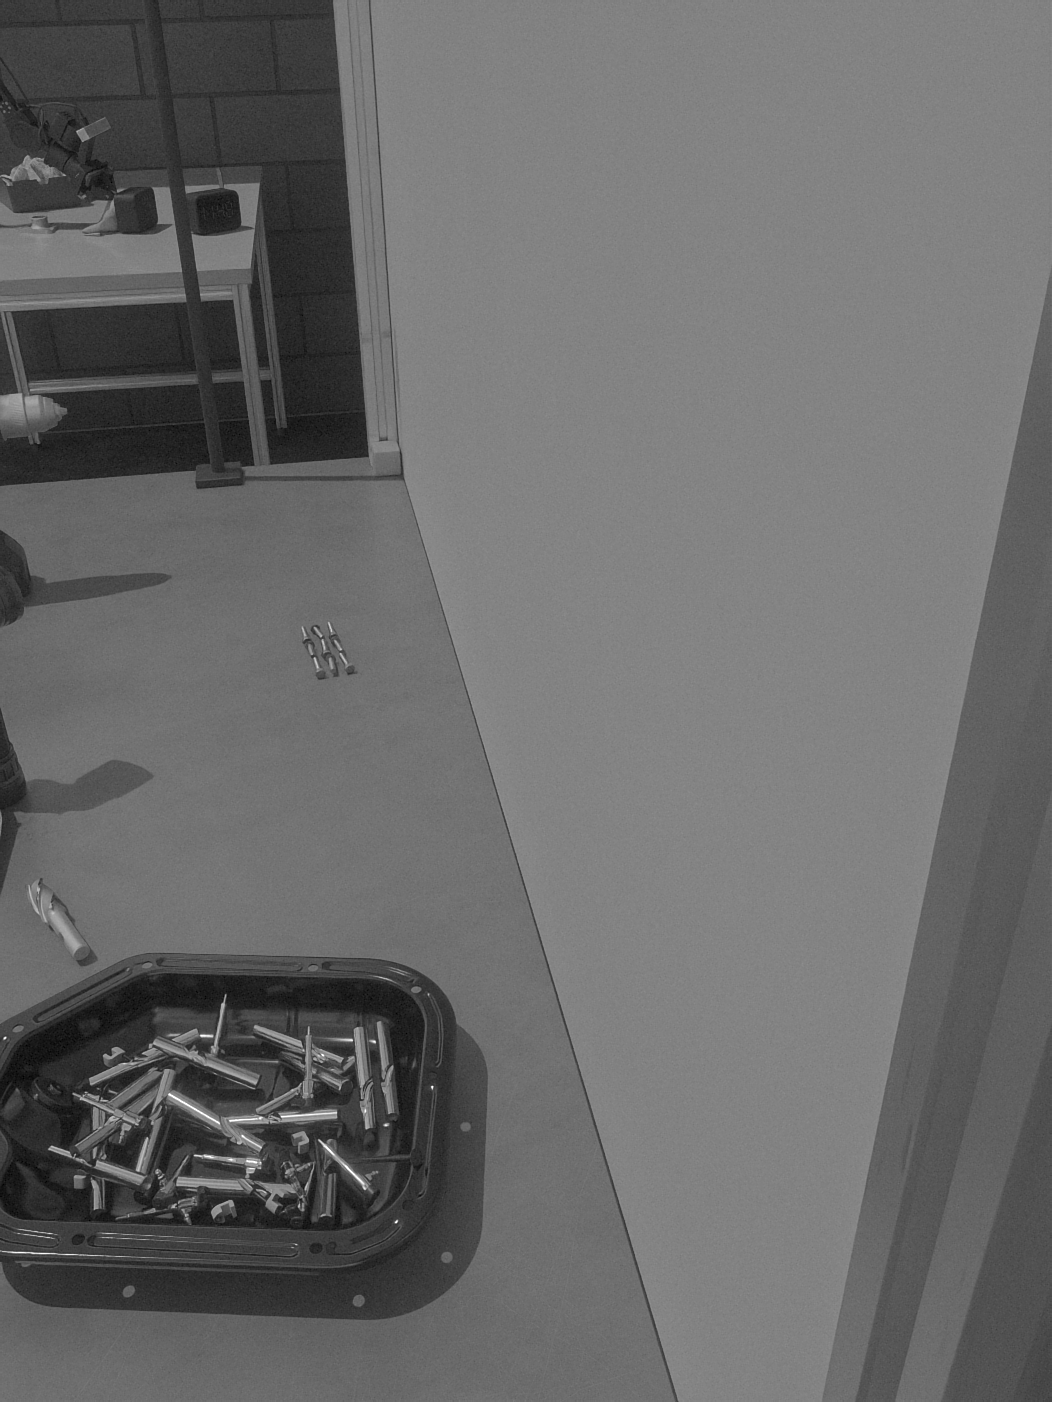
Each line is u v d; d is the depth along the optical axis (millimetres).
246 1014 843
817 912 371
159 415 4257
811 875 373
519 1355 652
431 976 889
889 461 295
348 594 1402
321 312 4172
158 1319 672
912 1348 238
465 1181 743
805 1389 430
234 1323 669
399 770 1107
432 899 959
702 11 385
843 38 295
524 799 926
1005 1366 223
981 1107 201
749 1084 456
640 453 510
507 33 684
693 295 423
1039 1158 192
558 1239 710
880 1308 253
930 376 272
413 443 1504
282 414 4134
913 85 266
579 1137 769
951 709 279
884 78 278
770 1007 423
